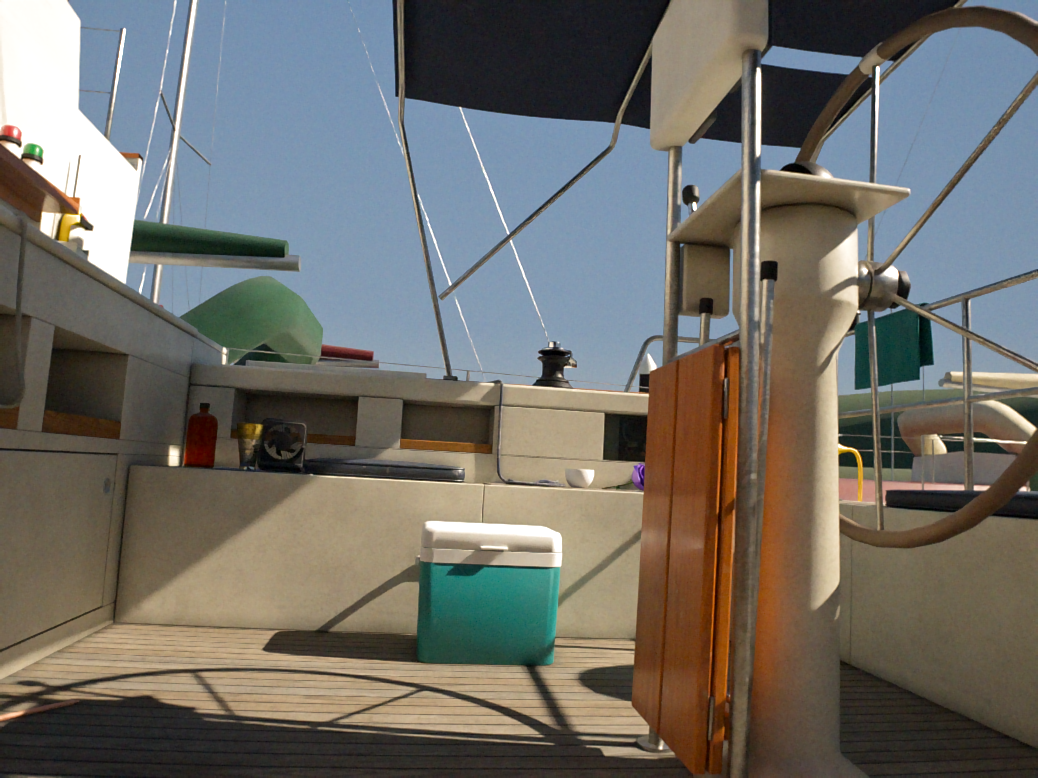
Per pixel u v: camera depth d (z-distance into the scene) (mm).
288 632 2003
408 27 2502
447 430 2807
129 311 1950
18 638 1476
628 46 2552
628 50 2573
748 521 996
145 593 1985
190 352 2490
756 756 1102
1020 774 1208
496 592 1810
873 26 2369
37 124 2195
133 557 1991
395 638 2012
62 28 2286
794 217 1156
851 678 1817
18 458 1442
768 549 1141
